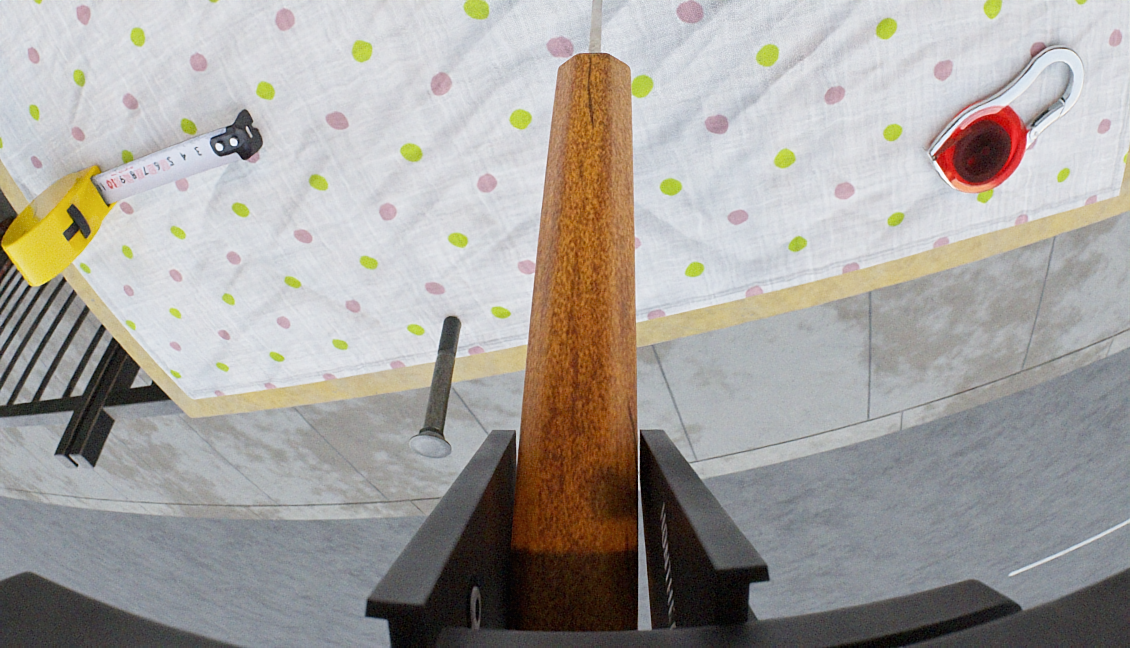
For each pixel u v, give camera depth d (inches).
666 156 10.64
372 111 9.98
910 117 10.22
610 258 4.69
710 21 9.22
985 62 9.52
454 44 9.35
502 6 9.02
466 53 9.45
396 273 12.12
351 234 11.50
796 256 12.05
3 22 8.17
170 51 9.04
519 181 10.88
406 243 11.65
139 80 9.30
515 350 13.53
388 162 10.57
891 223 11.61
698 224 11.51
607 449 4.03
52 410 23.58
